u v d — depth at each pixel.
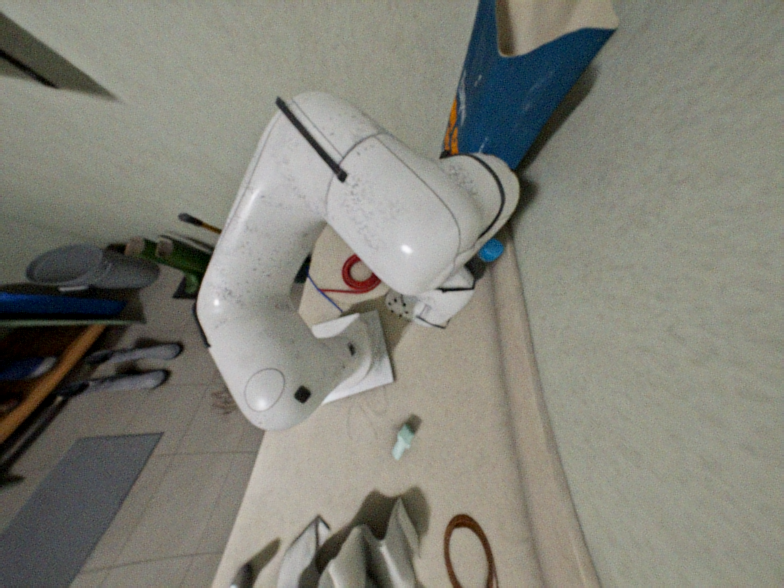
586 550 0.269
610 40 0.282
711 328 0.175
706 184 0.184
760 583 0.173
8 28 0.461
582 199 0.278
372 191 0.088
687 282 0.185
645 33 0.248
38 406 1.219
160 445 1.126
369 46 0.371
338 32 0.361
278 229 0.151
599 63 0.289
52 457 1.141
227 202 0.860
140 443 1.130
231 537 0.342
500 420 0.383
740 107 0.179
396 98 0.436
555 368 0.303
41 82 0.529
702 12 0.212
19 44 0.479
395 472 0.358
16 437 1.179
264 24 0.368
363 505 0.346
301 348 0.174
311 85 0.431
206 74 0.444
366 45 0.370
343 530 0.338
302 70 0.411
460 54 0.372
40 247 1.292
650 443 0.207
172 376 1.238
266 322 0.173
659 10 0.242
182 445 1.120
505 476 0.356
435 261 0.085
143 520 1.040
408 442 0.350
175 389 1.212
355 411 0.391
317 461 0.366
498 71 0.200
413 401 0.396
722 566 0.184
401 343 0.436
